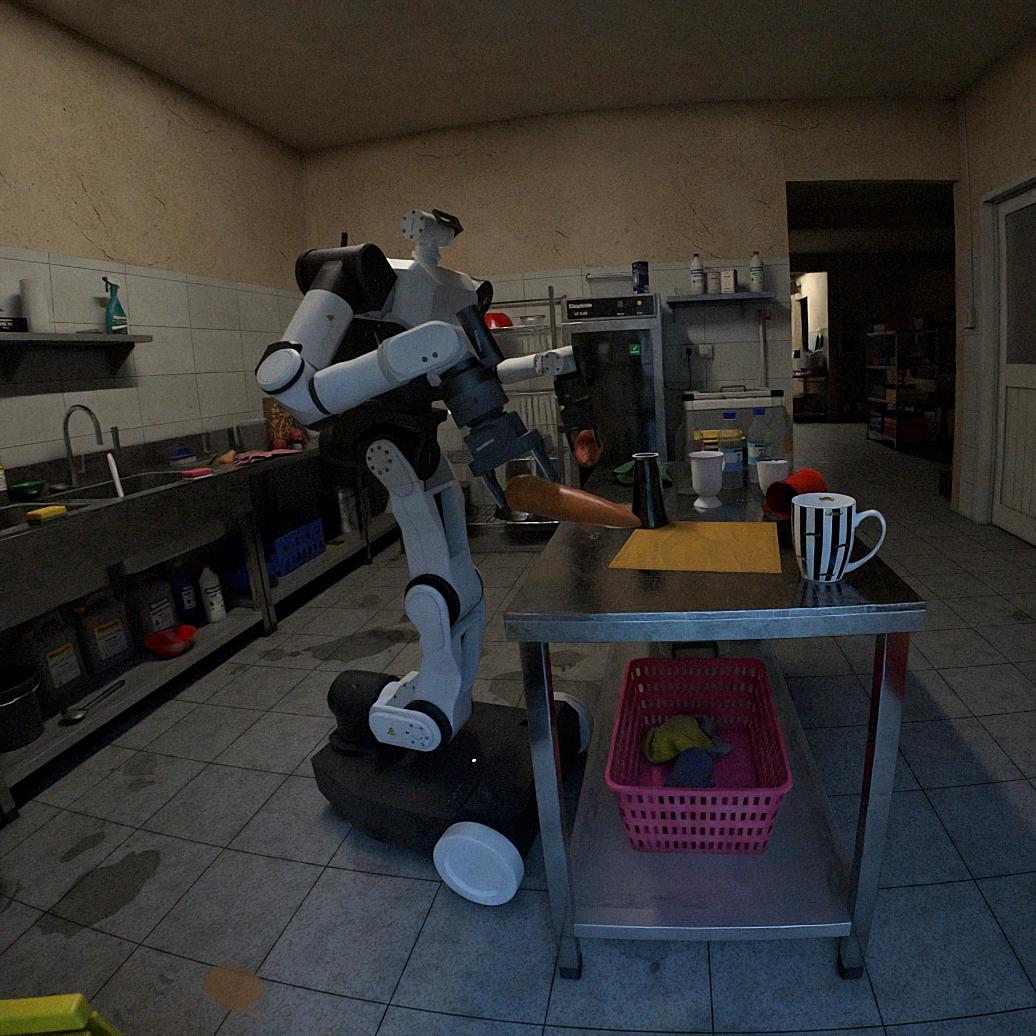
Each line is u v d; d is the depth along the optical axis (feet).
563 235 12.149
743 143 11.521
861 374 30.992
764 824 3.300
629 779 3.933
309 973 2.994
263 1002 2.759
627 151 11.753
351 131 11.608
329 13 7.347
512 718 5.051
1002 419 10.864
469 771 4.323
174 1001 2.666
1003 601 7.795
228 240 10.057
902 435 21.017
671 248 12.001
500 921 3.471
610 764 3.520
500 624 8.283
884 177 11.365
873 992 2.775
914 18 8.083
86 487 6.563
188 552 8.948
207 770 4.927
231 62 8.166
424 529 4.073
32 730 4.493
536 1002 2.887
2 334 5.370
